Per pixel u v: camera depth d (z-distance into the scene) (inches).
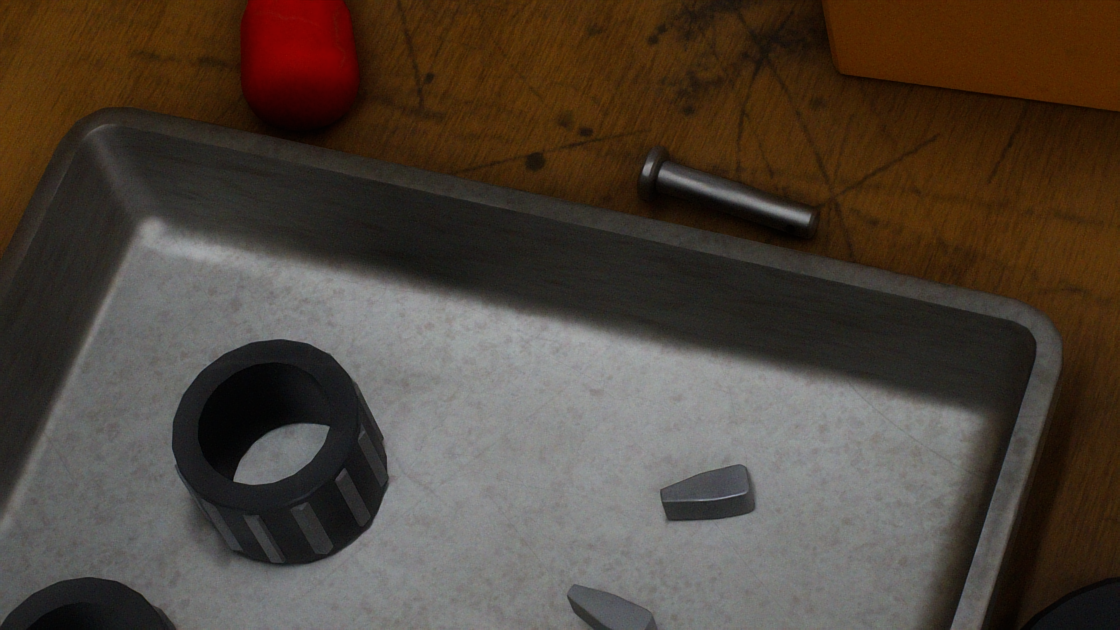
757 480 31.18
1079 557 30.12
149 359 33.47
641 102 34.15
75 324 33.57
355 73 34.21
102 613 30.49
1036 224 32.29
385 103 34.86
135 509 32.47
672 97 34.11
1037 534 30.35
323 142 34.73
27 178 35.32
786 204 32.55
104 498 32.62
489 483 31.79
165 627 30.09
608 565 31.00
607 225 31.25
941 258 32.30
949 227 32.48
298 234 33.57
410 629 31.05
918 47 32.73
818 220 32.71
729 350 31.97
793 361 31.71
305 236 33.54
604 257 31.59
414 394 32.55
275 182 32.90
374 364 32.85
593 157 33.88
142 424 33.03
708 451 31.48
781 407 31.58
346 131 34.75
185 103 35.44
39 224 32.71
